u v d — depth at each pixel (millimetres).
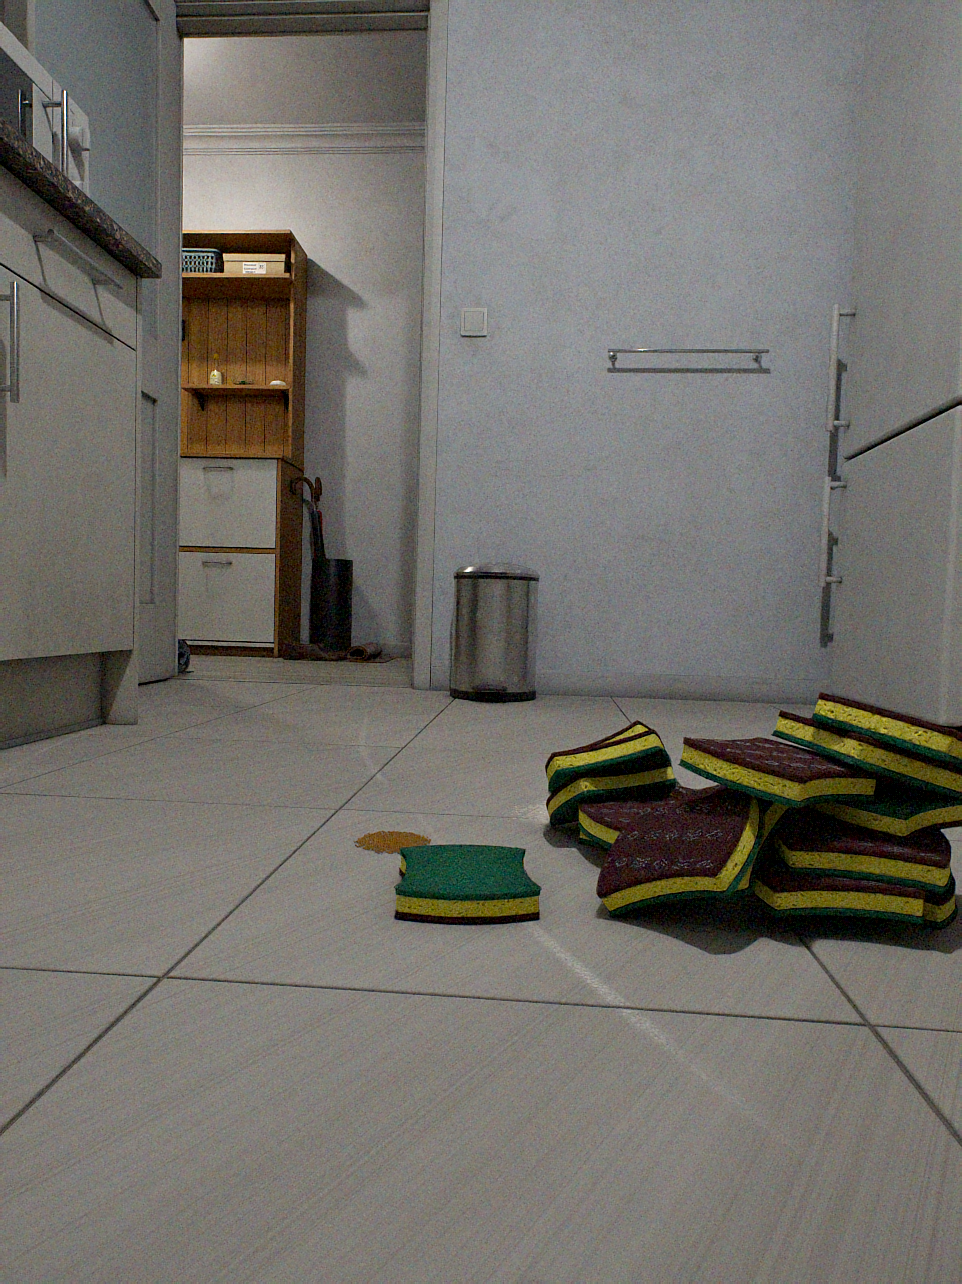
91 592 1435
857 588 2108
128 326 1532
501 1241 318
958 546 1634
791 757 673
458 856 725
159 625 2450
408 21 2488
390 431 4028
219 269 3852
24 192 1225
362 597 4073
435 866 695
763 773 619
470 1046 457
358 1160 361
